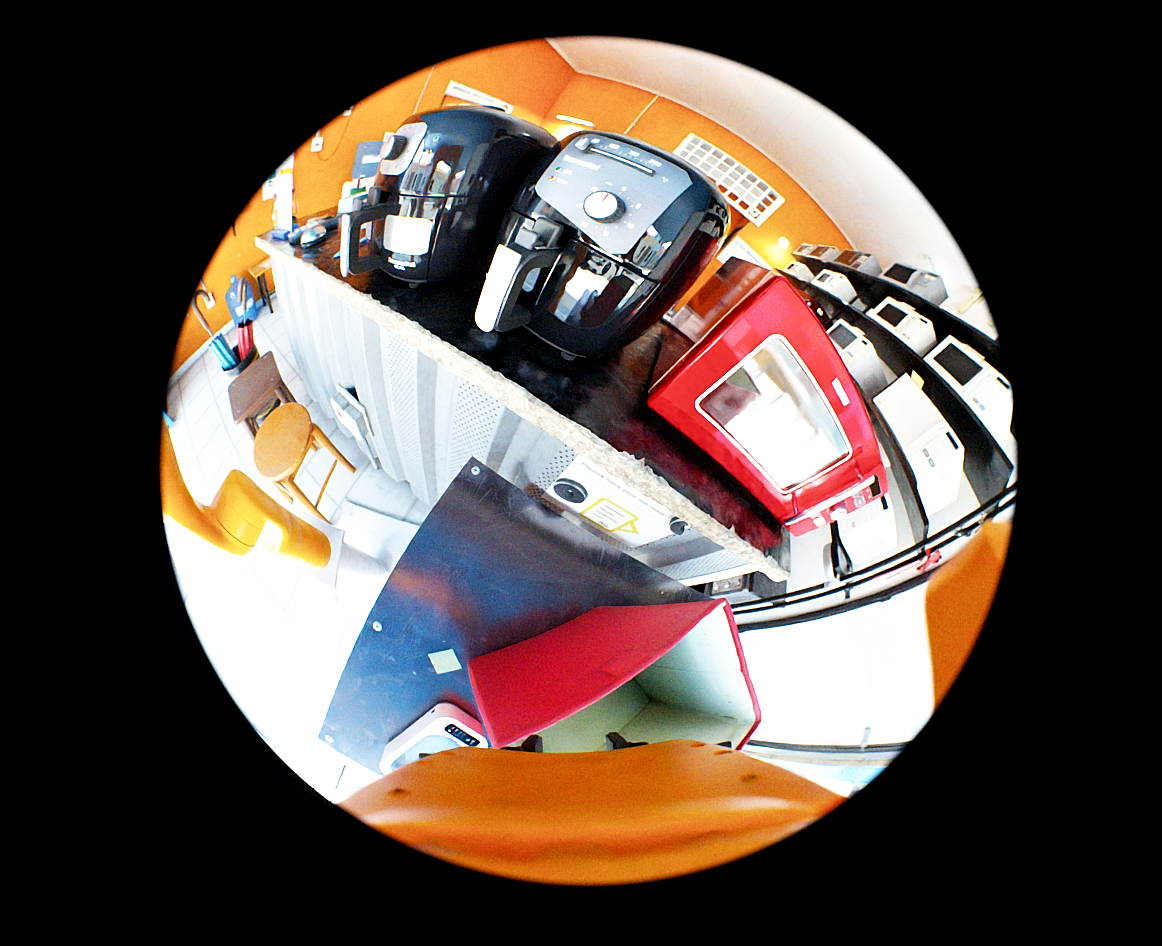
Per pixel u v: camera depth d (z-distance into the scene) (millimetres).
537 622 397
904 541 533
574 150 128
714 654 251
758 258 2372
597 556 511
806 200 1224
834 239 1426
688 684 288
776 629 1009
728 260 408
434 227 201
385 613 277
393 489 980
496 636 352
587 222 188
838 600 775
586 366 381
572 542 501
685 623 222
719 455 389
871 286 781
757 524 425
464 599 360
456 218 206
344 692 151
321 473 784
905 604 362
